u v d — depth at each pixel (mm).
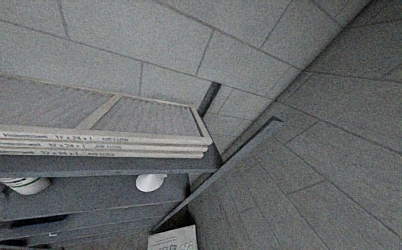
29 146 210
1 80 314
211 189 1045
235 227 711
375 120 342
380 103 341
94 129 256
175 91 524
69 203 382
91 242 980
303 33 444
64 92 347
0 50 338
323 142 434
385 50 354
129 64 418
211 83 526
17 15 299
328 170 406
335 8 405
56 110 271
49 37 336
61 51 362
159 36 377
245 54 462
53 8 301
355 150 363
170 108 491
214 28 387
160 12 339
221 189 916
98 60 395
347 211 350
